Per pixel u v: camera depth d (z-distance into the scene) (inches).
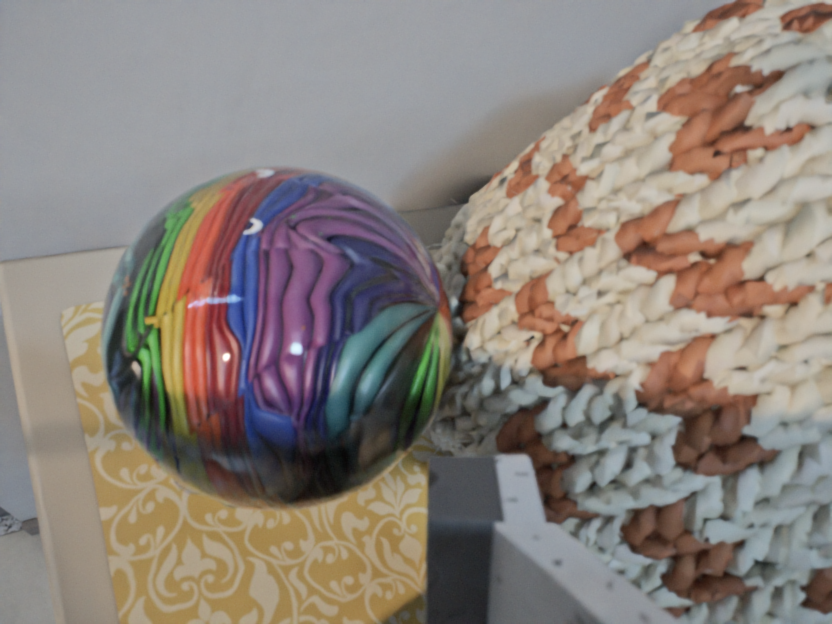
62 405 8.23
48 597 33.54
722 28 5.84
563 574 2.84
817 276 4.45
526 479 3.52
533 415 5.92
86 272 8.93
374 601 8.66
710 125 5.07
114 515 7.96
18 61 6.80
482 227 7.19
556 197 6.06
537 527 3.16
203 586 8.02
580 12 9.08
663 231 5.08
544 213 6.16
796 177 4.62
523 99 10.72
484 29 8.75
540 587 2.92
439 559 3.30
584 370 5.42
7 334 8.35
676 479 5.13
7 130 7.66
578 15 9.13
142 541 7.96
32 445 7.96
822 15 5.30
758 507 5.00
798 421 4.76
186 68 7.66
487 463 3.66
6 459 20.77
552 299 5.80
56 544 7.67
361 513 9.02
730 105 4.98
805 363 4.85
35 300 8.57
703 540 5.27
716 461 4.99
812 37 4.96
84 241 10.41
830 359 4.64
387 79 9.07
